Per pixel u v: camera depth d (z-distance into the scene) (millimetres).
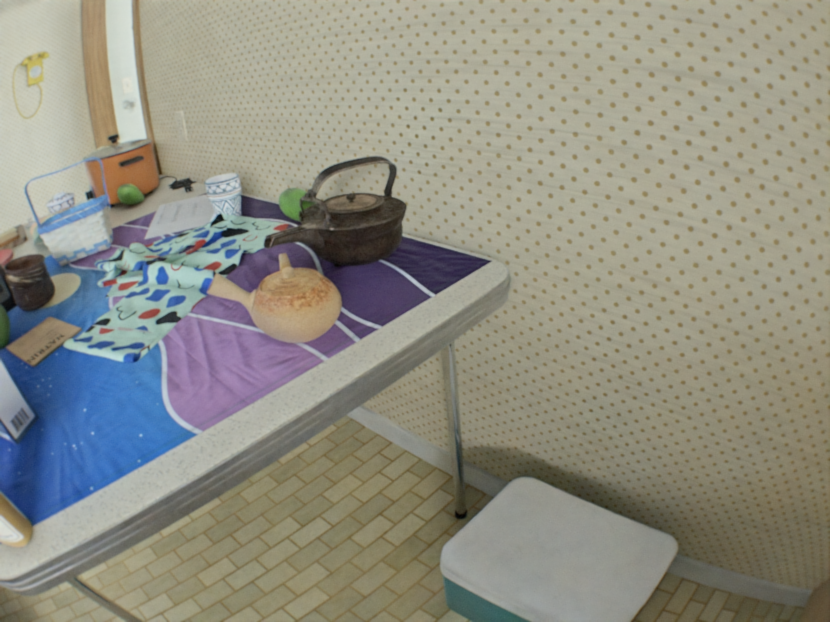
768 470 596
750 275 529
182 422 469
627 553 643
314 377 537
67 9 1815
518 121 670
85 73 2028
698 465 703
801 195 430
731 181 496
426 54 711
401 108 802
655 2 438
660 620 713
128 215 1188
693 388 661
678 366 667
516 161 707
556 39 561
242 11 949
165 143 1562
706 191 528
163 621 765
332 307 579
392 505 1157
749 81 413
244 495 1188
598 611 546
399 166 872
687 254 586
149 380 535
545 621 586
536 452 985
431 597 892
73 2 1818
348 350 581
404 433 1293
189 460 420
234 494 1190
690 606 721
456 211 834
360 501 1173
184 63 1234
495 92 670
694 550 775
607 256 677
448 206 841
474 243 841
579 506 758
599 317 734
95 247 911
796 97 375
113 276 776
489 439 1074
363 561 996
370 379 548
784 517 584
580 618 541
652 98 518
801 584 552
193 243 870
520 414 964
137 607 787
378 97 823
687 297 612
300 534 1072
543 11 548
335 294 593
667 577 827
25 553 268
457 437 942
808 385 506
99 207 876
